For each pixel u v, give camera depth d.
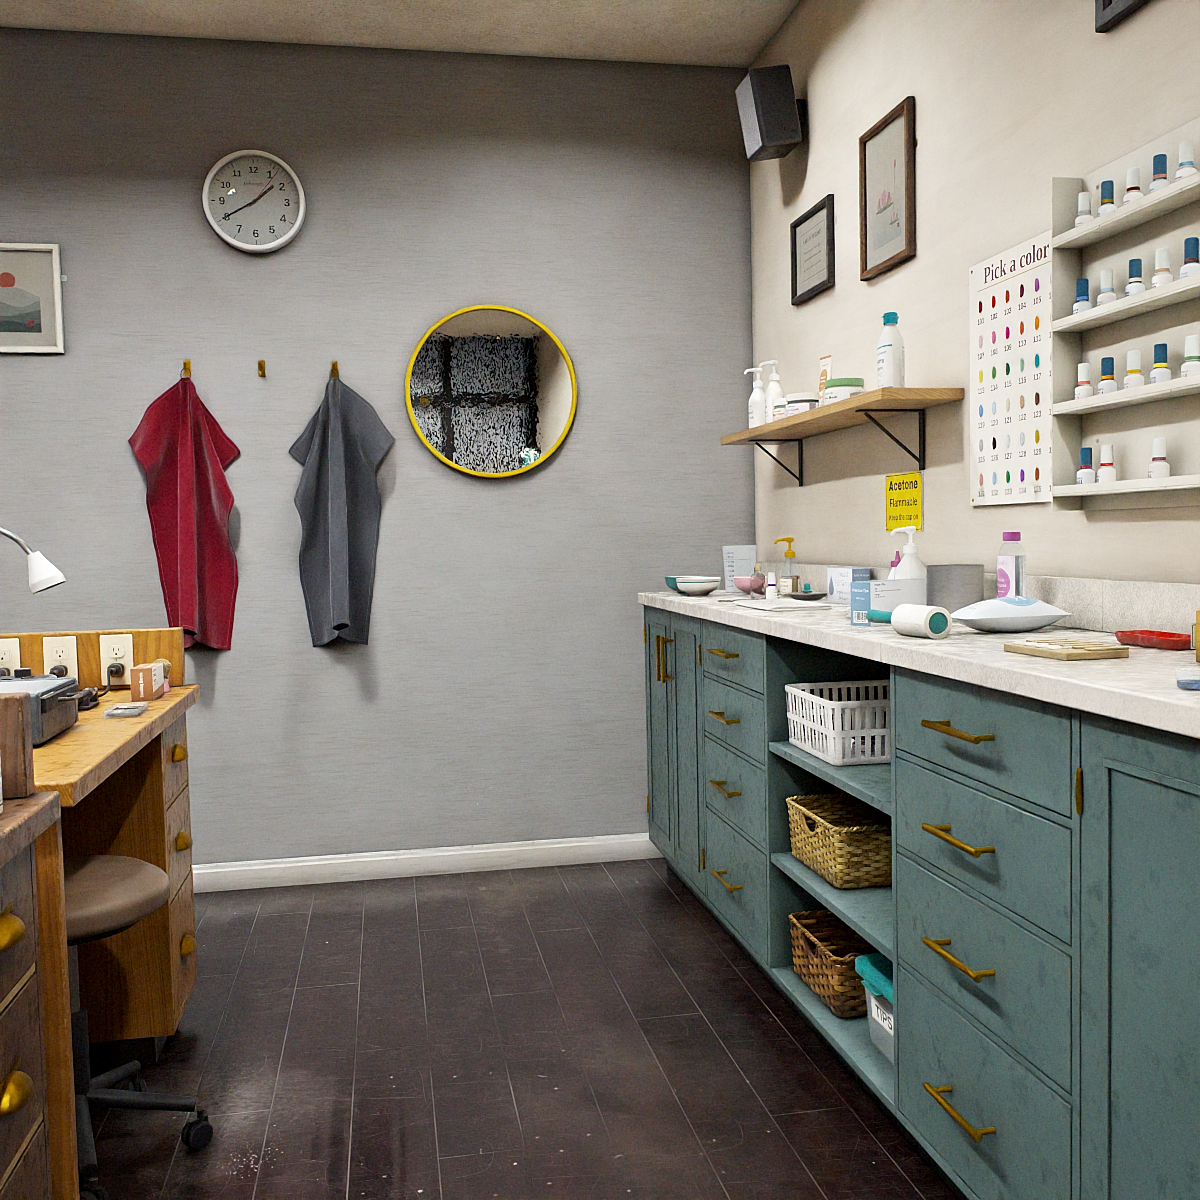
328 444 3.619
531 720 3.817
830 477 3.254
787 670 2.573
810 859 2.450
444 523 3.731
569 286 3.768
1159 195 1.757
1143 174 1.881
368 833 3.736
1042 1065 1.509
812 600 3.109
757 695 2.636
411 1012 2.672
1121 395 1.863
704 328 3.859
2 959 1.395
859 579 2.885
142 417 3.522
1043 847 1.490
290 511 3.640
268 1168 2.017
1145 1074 1.301
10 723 1.499
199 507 3.553
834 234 3.166
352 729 3.710
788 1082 2.290
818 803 2.578
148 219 3.518
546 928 3.226
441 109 3.663
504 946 3.091
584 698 3.846
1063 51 2.097
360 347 3.654
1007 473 2.310
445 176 3.676
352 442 3.649
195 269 3.551
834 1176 1.952
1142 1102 1.308
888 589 2.237
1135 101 1.904
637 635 3.869
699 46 3.662
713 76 3.821
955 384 2.530
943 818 1.759
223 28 3.458
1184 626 1.786
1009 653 1.687
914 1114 1.893
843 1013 2.324
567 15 3.424
